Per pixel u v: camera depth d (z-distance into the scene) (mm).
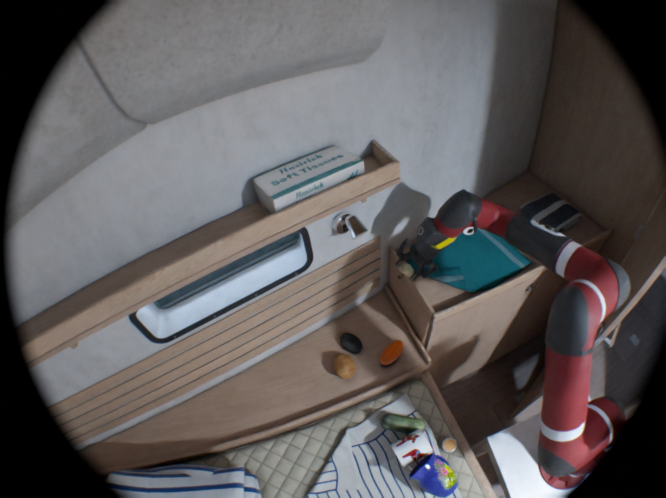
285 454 826
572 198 1292
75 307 513
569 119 1155
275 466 798
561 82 1113
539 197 1357
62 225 468
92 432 770
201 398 984
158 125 500
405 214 1100
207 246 550
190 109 511
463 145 1075
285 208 614
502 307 1092
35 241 440
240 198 697
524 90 1118
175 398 942
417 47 720
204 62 380
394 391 967
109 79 305
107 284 559
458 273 1050
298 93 630
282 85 599
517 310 1190
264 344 1043
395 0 604
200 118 542
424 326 1004
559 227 1137
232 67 419
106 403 754
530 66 1051
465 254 1122
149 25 282
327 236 935
